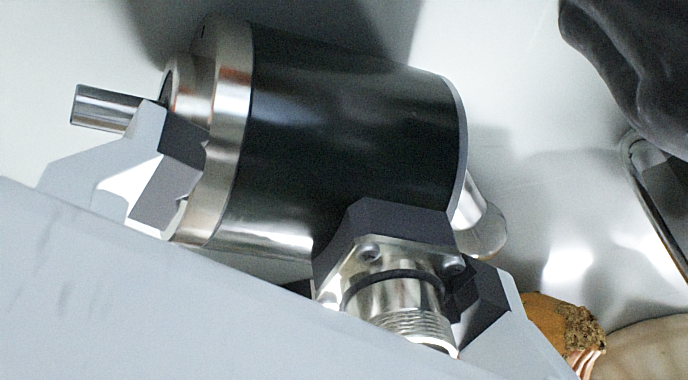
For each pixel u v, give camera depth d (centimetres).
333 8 17.9
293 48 15.5
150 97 19.6
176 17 17.6
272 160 14.6
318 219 15.5
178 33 18.0
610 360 35.1
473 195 22.6
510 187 24.7
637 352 34.2
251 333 9.2
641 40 15.3
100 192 10.6
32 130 20.0
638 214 26.9
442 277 16.1
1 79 18.5
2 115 19.5
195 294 9.1
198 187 14.3
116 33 17.8
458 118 16.6
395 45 19.1
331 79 15.4
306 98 14.9
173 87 15.3
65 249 8.4
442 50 19.4
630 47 15.6
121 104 15.7
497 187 24.6
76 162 10.8
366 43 18.9
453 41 19.2
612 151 23.7
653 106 15.1
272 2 17.6
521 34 19.3
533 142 22.9
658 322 33.8
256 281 10.1
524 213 26.0
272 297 10.0
